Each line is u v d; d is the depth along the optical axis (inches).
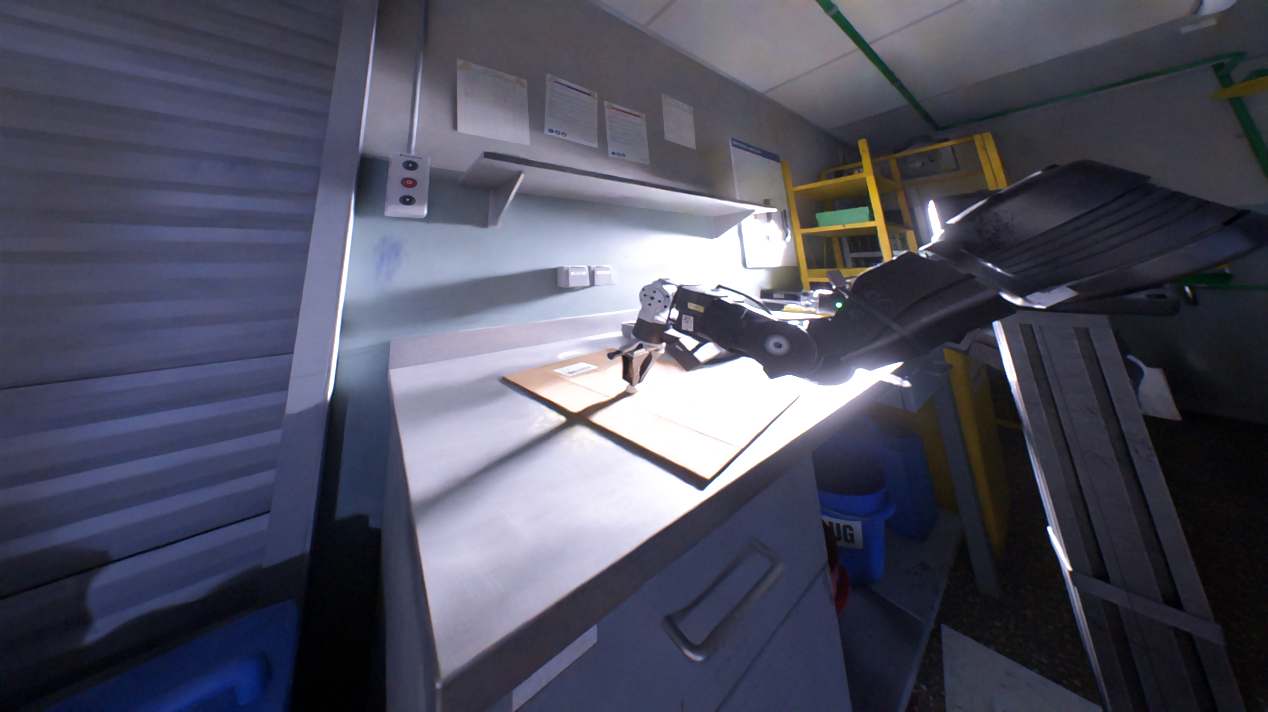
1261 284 65.53
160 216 20.38
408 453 14.00
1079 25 57.31
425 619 7.33
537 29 42.79
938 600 26.94
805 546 15.03
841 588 21.66
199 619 17.87
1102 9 53.74
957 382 38.91
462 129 34.28
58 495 16.37
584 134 43.94
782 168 77.53
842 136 104.77
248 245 22.25
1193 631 9.20
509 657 6.82
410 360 27.24
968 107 86.95
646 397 19.15
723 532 12.26
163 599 17.45
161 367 19.27
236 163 22.91
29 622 15.18
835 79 72.34
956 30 57.85
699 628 10.82
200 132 22.16
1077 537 10.69
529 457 13.49
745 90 74.77
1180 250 6.62
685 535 10.04
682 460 12.82
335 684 21.88
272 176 23.85
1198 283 64.59
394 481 19.68
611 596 8.33
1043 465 11.30
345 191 24.73
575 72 45.23
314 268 22.84
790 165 81.28
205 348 20.25
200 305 20.47
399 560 14.93
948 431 35.67
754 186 67.58
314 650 21.63
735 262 59.01
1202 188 71.04
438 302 29.88
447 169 32.64
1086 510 10.81
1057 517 10.99
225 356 20.75
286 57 26.02
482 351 30.64
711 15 53.12
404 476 12.51
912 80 73.44
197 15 23.44
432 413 17.93
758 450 13.62
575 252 39.54
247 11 25.22
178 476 18.56
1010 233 8.29
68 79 19.42
